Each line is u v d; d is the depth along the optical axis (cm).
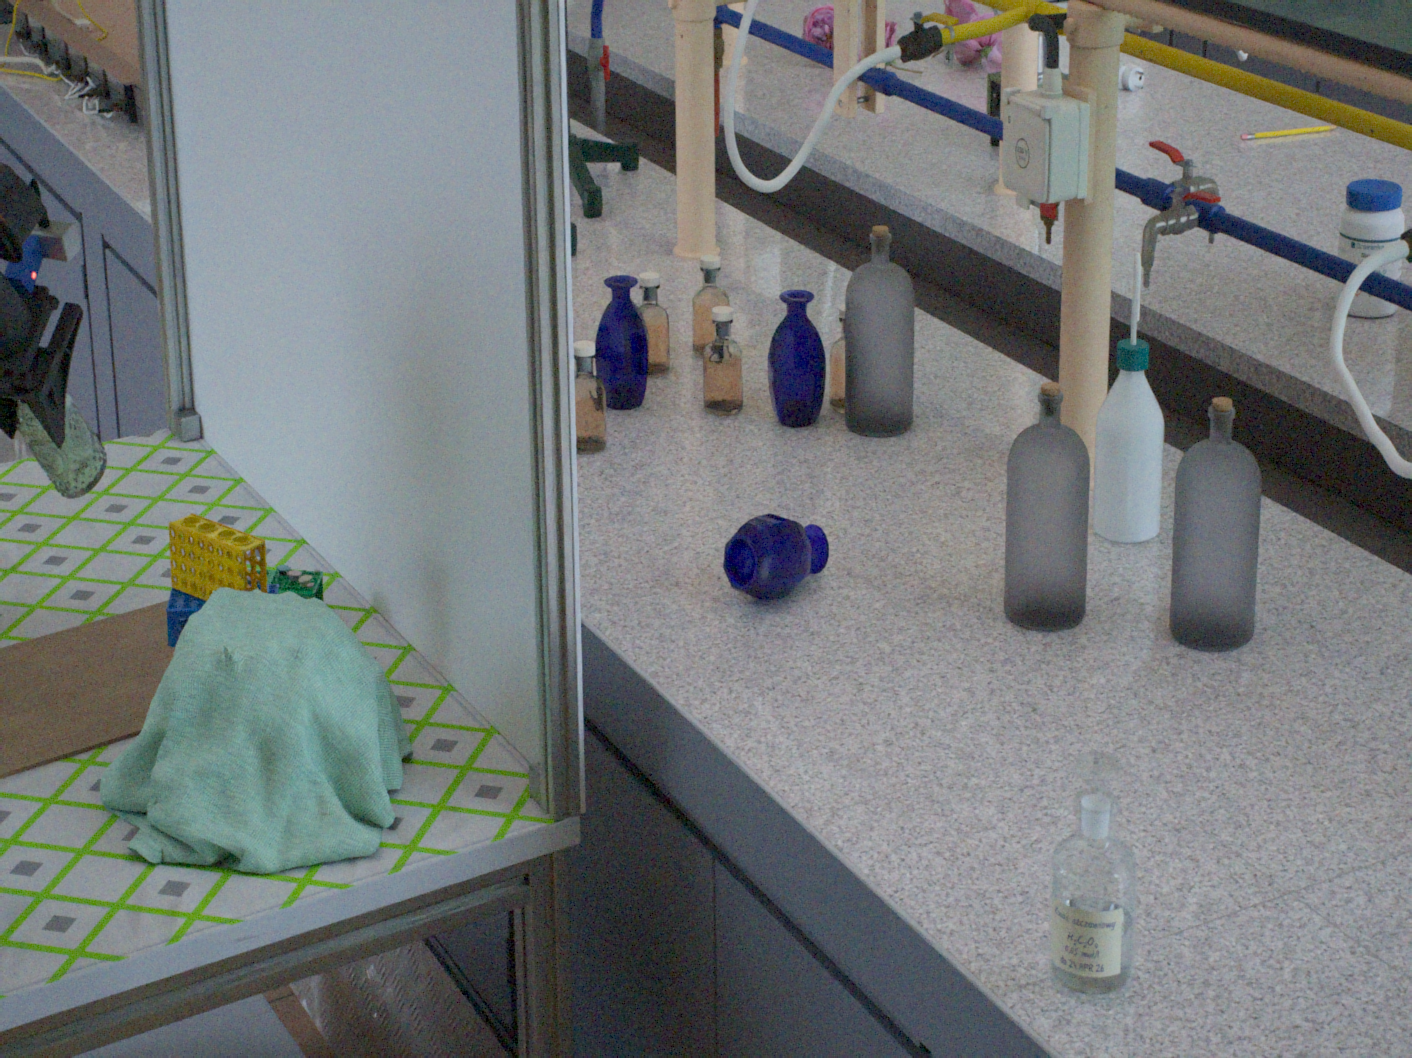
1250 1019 197.9
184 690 249.1
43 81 468.7
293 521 317.0
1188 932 208.9
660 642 258.0
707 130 365.8
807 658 254.2
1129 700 245.3
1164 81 456.8
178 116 333.1
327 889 241.3
